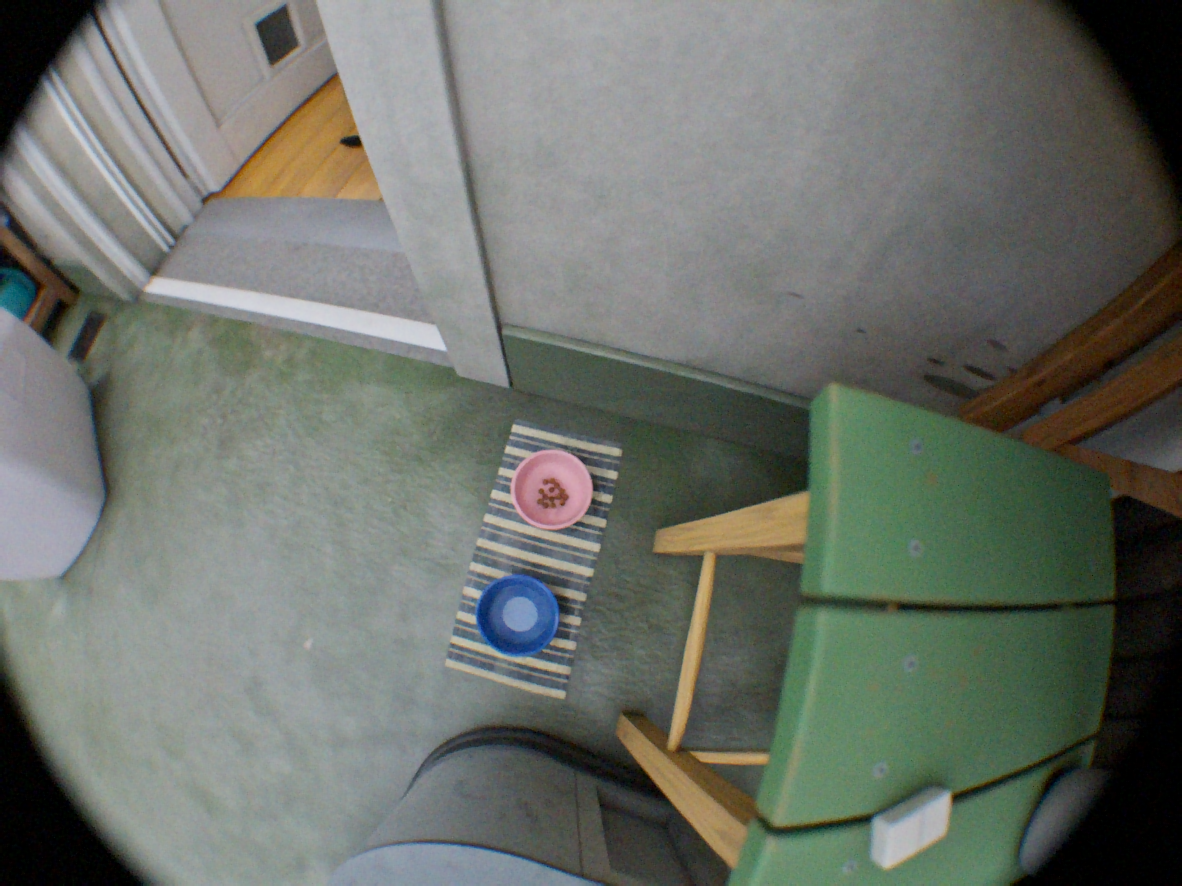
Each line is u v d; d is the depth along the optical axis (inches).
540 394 25.35
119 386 24.72
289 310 27.32
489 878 7.70
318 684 19.03
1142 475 6.42
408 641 20.45
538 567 22.22
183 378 25.24
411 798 12.18
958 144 6.79
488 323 19.64
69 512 17.17
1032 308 9.68
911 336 13.45
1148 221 4.38
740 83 7.86
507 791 12.33
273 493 22.79
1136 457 12.47
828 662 5.46
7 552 11.83
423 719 18.93
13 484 11.67
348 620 20.57
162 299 27.97
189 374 25.38
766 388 19.49
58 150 13.15
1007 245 8.39
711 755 14.40
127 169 21.59
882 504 6.39
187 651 18.46
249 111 31.38
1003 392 13.12
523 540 22.69
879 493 6.46
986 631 5.50
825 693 5.28
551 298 17.65
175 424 23.91
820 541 6.42
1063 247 7.22
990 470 6.68
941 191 8.16
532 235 14.47
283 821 15.18
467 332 20.83
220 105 27.83
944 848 3.80
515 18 7.41
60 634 16.25
